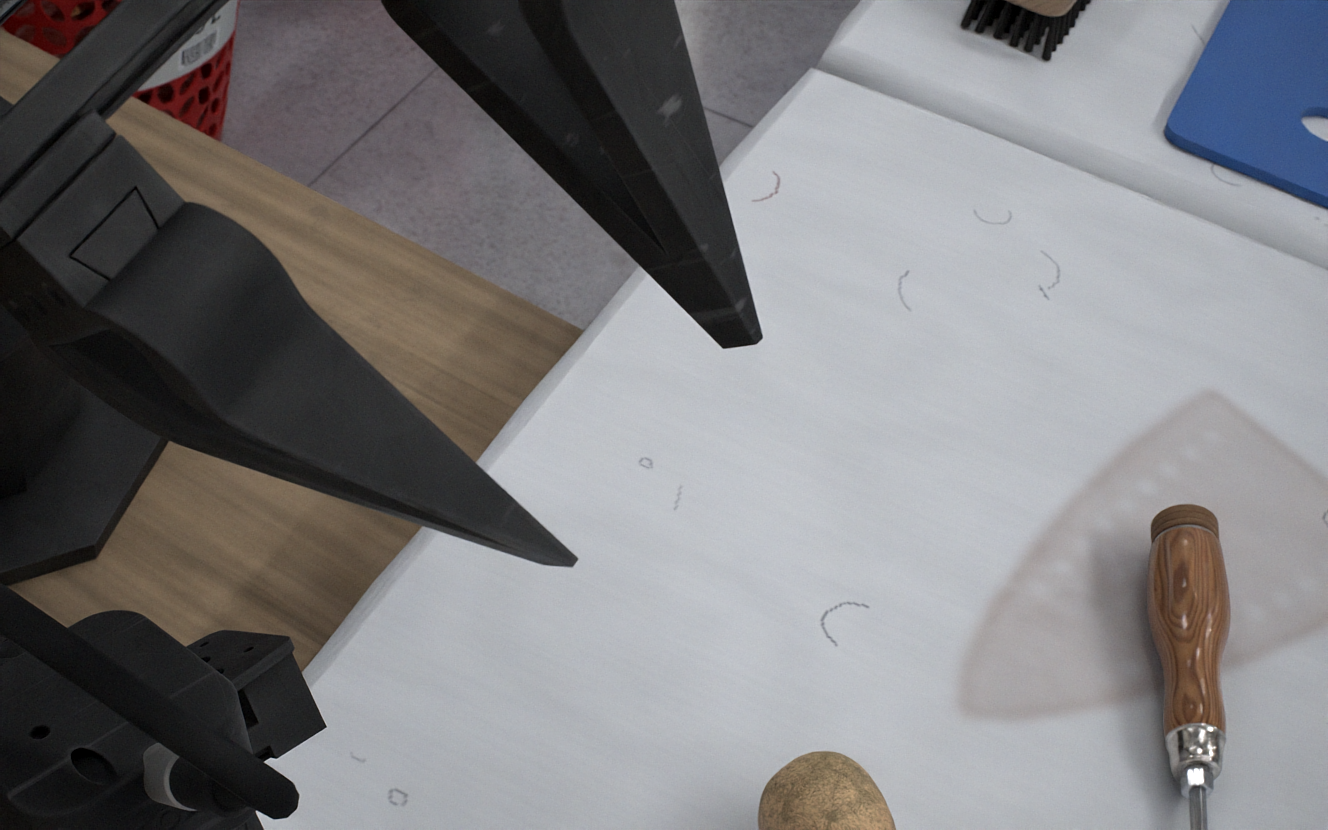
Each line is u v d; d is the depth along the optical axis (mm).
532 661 742
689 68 306
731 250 314
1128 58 1076
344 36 2485
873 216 949
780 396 856
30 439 858
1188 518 789
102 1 2163
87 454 889
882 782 723
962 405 867
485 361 974
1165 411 879
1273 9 1121
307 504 897
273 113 2360
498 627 751
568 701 731
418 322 988
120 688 333
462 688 730
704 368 862
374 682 727
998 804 722
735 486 817
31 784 367
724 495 813
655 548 788
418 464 287
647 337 871
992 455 847
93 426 901
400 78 2437
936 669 763
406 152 2337
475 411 950
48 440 878
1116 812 725
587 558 780
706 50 2555
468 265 2212
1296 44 1098
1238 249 969
